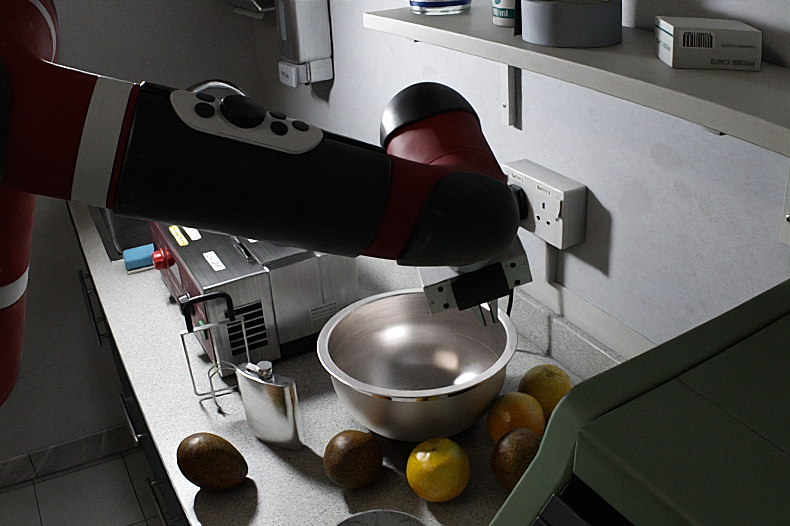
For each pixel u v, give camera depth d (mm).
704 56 653
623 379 478
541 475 478
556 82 1023
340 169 516
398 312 1145
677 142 854
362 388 928
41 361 2135
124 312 1394
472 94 1218
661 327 964
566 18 736
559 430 471
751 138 529
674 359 492
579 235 1052
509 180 1114
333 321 1074
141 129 463
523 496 482
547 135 1076
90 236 1734
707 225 846
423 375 1146
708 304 876
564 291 1133
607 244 1022
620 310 1032
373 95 1538
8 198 650
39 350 2120
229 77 2114
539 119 1082
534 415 956
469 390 939
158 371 1211
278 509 920
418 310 1146
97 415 2294
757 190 763
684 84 607
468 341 1131
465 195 559
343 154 521
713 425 429
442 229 555
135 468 2293
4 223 660
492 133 1199
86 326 2172
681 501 376
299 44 1603
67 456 2272
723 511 364
